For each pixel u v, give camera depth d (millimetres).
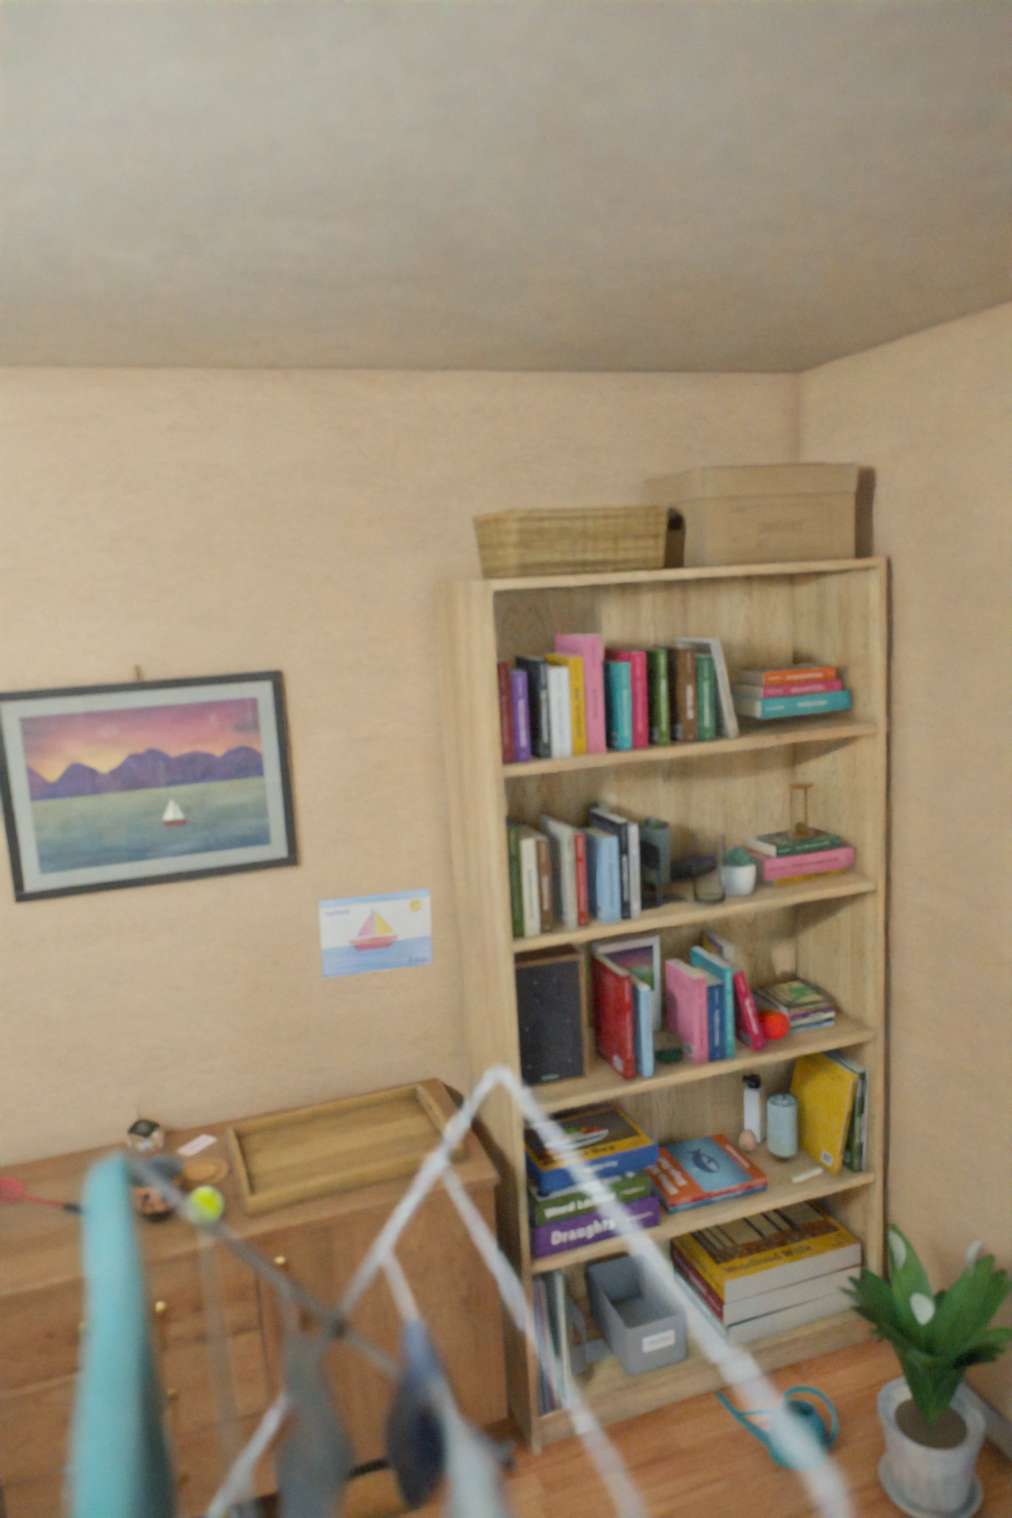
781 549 2225
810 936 2661
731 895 2353
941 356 2100
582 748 2139
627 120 1066
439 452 2288
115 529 2102
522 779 2420
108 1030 2238
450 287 1630
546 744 2113
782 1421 620
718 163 1192
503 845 2080
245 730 2227
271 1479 2007
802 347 2234
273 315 1736
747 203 1329
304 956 2352
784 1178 2517
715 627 2524
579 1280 2665
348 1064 2422
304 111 1005
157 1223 1958
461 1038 2504
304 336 1890
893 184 1291
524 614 2365
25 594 2067
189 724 2188
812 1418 2236
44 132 1018
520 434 2340
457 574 2339
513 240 1422
